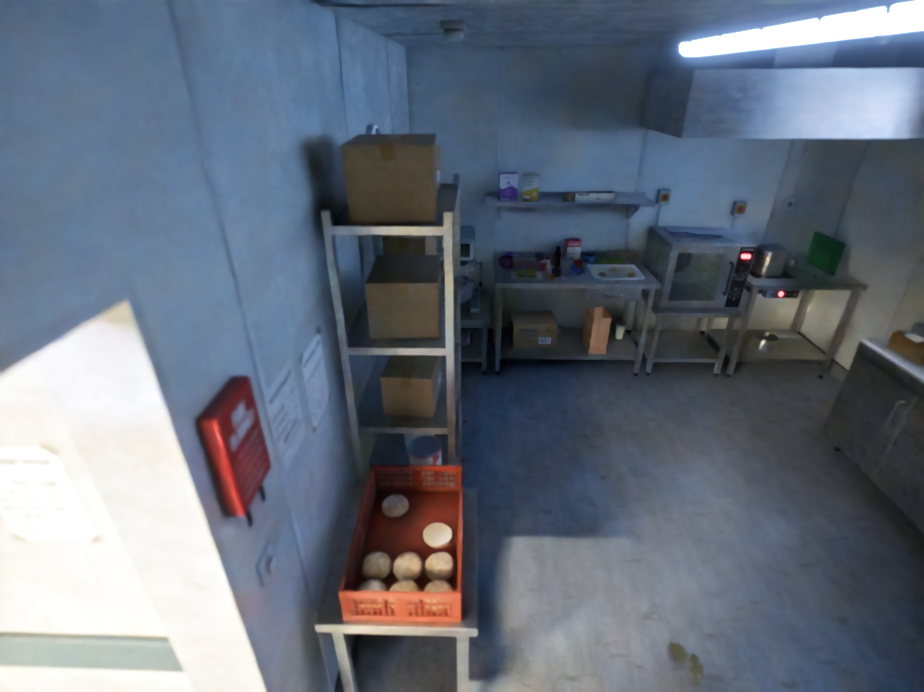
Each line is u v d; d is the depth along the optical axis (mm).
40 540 1218
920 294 3522
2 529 1203
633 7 1805
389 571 1788
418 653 2071
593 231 4427
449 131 4069
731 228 4375
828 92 3044
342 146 1571
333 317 1936
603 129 4025
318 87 1722
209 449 1013
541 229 4433
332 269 1746
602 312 4412
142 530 1040
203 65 998
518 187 4265
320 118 1747
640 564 2674
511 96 3932
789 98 3066
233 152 1125
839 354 4297
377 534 1955
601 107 3948
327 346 1862
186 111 942
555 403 4011
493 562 2689
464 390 4184
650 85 3771
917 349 2834
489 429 3715
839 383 4259
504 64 3827
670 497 3103
